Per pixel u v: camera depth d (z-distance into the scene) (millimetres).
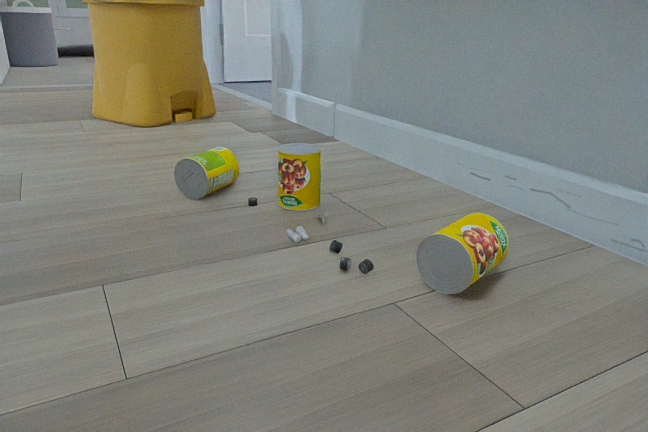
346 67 1324
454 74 979
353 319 551
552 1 771
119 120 1523
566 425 411
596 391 450
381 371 470
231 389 443
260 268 660
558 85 784
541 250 732
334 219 830
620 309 583
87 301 575
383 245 737
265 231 777
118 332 520
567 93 772
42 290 596
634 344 518
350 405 427
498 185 905
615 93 707
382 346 506
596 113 736
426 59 1044
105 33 1438
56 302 571
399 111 1151
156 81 1478
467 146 962
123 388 441
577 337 528
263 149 1273
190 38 1514
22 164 1099
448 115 1011
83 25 3950
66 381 448
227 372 464
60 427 398
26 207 853
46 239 732
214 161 910
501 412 423
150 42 1437
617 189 716
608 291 622
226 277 635
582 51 741
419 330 534
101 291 597
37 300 574
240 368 470
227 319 546
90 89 2266
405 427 405
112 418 408
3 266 650
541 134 825
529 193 847
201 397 432
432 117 1055
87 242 725
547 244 753
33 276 627
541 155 831
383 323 545
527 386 454
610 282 644
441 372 470
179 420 407
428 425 408
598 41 717
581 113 757
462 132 984
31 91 2167
